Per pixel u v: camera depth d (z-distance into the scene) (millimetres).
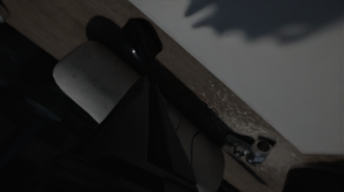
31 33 348
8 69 2176
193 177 116
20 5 288
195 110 292
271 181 370
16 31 2284
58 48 344
